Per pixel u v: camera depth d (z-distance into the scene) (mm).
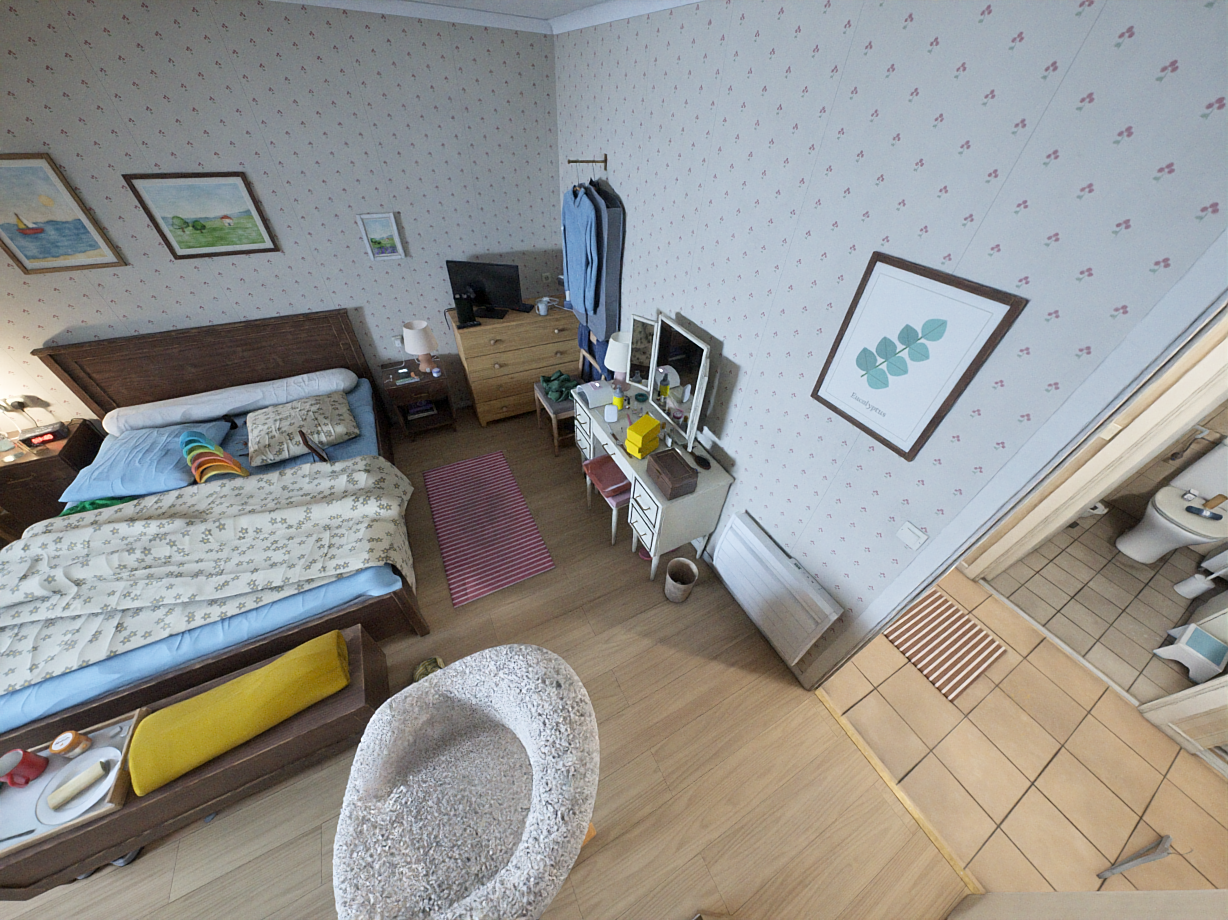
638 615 2229
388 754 1262
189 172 2024
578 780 1047
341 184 2329
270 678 1380
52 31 1608
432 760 1345
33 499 2234
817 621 1652
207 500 1960
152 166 1954
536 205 2885
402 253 2661
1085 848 1578
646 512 2063
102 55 1699
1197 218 668
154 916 1322
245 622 1594
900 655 2134
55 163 1810
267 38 1884
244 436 2429
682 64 1569
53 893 1342
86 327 2183
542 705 1124
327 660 1446
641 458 2077
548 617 2193
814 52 1132
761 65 1283
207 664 1539
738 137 1439
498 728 1447
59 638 1478
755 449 1833
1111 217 750
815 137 1199
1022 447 962
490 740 1409
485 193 2694
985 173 890
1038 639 2237
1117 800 1699
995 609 2366
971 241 947
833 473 1490
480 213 2752
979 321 970
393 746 1264
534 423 3481
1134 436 1734
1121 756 1824
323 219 2386
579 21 2069
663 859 1506
